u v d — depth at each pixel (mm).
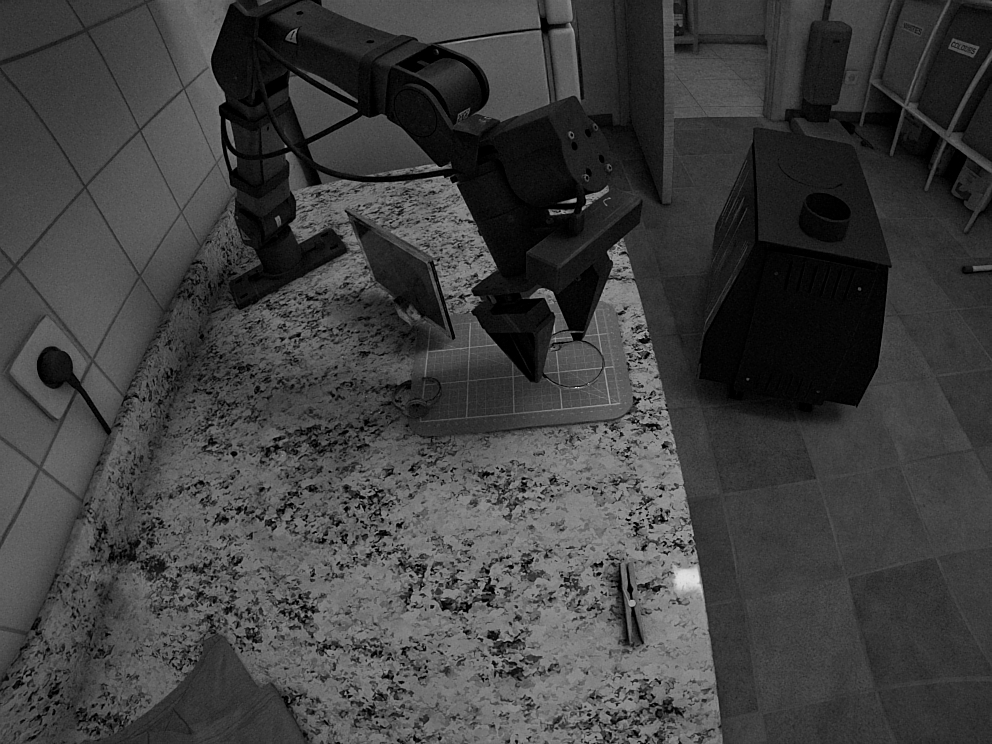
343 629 456
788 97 2628
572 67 1008
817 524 1307
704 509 1406
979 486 1248
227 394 670
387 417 608
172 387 678
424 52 428
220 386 681
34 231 458
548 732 376
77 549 462
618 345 621
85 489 509
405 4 904
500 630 440
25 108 445
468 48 979
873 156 2425
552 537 490
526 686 405
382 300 738
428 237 817
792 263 1146
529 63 1004
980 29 1752
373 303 737
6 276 424
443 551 496
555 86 1046
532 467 541
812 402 1423
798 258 1112
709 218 2206
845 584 1181
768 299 1229
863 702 986
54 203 485
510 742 375
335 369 668
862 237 1082
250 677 428
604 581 455
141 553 528
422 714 398
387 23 932
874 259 1031
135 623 471
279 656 443
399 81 396
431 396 614
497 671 416
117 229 596
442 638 441
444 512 522
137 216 637
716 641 1171
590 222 421
